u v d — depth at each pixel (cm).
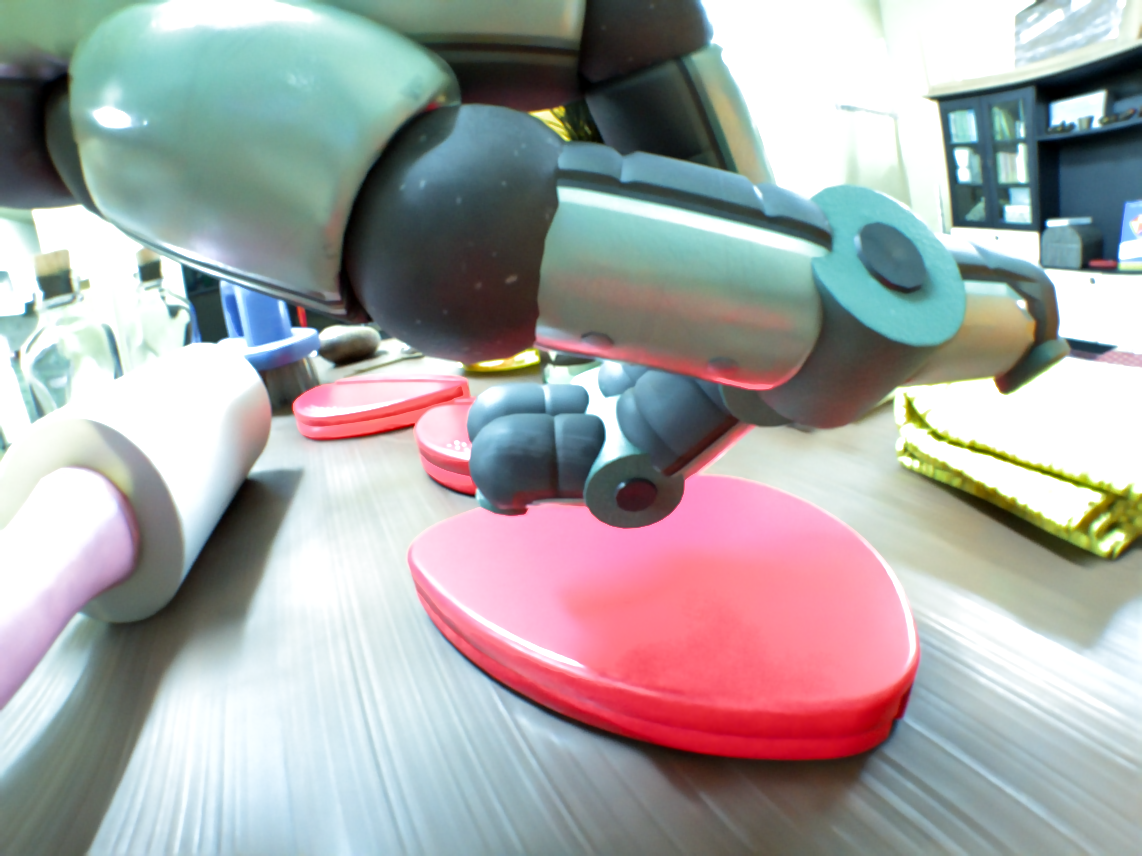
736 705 6.4
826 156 352.4
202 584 12.8
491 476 6.9
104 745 7.4
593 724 7.6
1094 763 5.1
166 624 11.1
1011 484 9.9
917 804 5.3
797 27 321.7
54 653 9.9
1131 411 11.1
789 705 6.2
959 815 5.0
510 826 6.3
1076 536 8.9
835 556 8.8
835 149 354.6
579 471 6.9
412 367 35.8
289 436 24.9
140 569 11.0
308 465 20.6
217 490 13.7
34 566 7.3
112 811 6.2
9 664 6.1
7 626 6.2
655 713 6.9
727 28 301.7
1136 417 10.8
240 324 38.4
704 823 5.9
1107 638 6.7
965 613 8.3
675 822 6.0
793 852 5.2
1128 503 8.9
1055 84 247.3
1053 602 7.8
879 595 7.7
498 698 8.6
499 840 6.1
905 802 5.4
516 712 8.3
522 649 8.0
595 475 6.8
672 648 7.5
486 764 7.3
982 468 10.8
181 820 6.1
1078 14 223.4
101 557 9.2
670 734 7.0
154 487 10.7
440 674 9.3
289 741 7.8
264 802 6.6
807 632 7.3
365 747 7.7
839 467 14.6
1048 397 13.0
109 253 204.1
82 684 8.9
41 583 7.2
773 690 6.4
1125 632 6.7
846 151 359.3
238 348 30.6
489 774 7.1
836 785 6.0
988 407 13.0
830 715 6.0
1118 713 5.6
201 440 13.2
